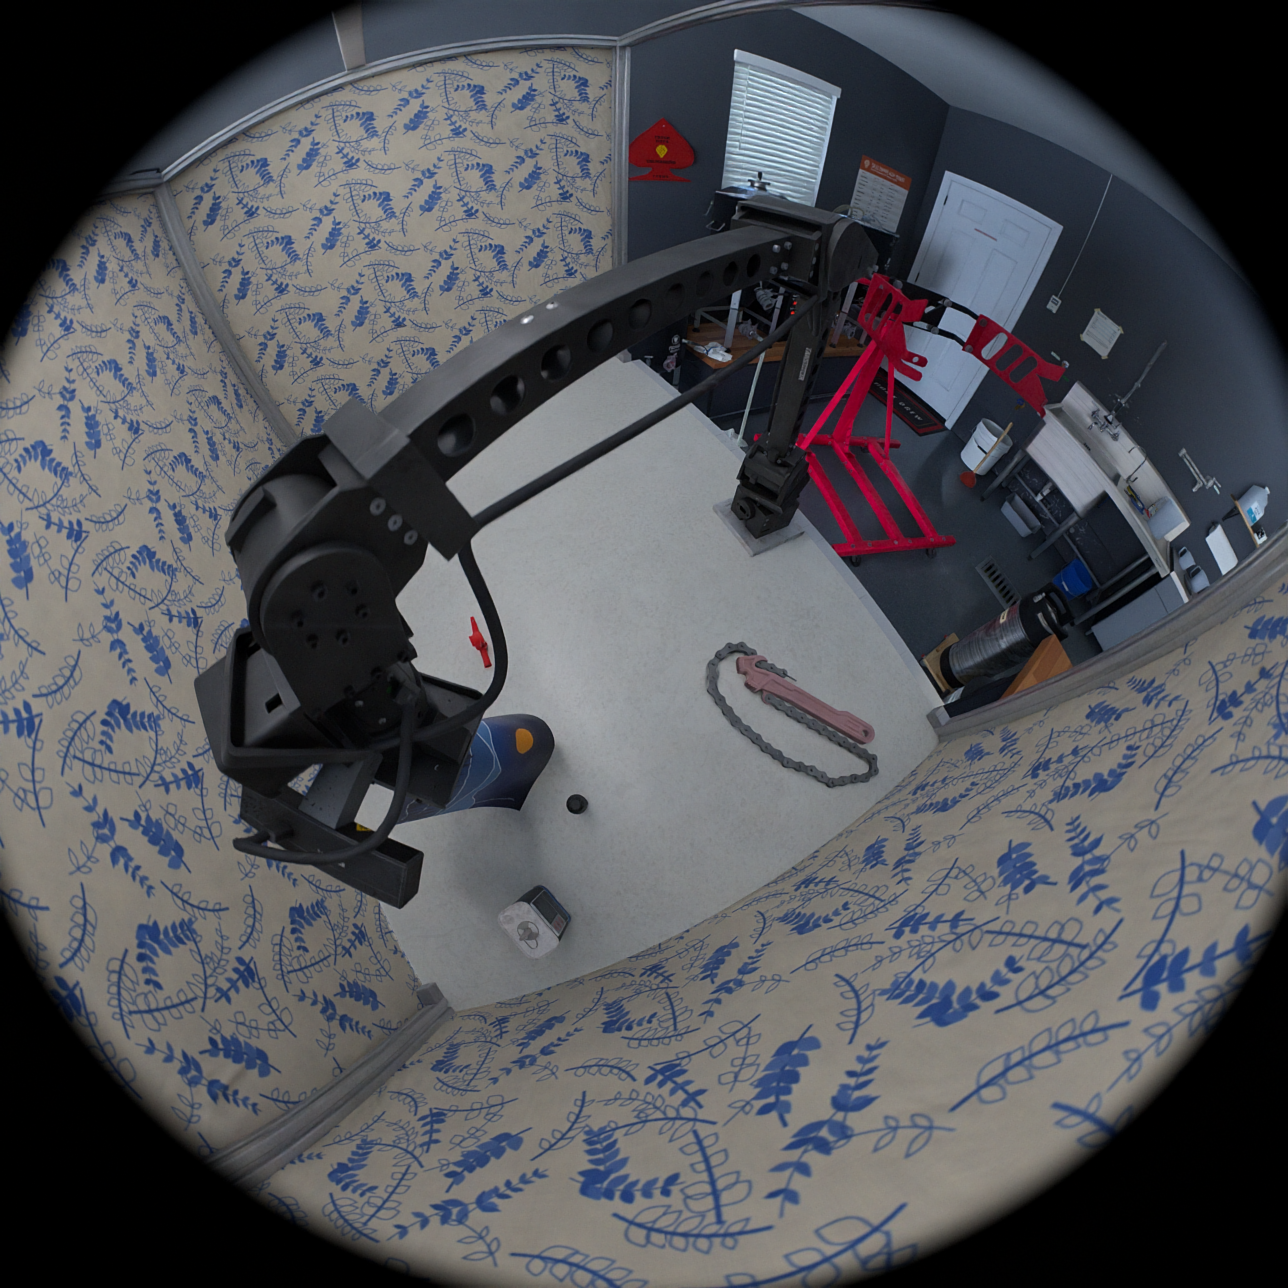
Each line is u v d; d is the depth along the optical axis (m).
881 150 0.871
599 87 0.255
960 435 2.382
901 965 0.167
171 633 0.253
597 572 0.678
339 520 0.102
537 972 0.407
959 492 2.087
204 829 0.206
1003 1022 0.067
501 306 0.722
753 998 0.223
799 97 0.584
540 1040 0.251
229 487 0.425
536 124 0.317
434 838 0.484
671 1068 0.165
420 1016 0.304
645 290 0.143
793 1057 0.133
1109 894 0.077
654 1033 0.221
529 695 0.584
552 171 0.445
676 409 0.178
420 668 0.595
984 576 1.785
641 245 1.412
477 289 0.652
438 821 0.495
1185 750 0.083
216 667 0.121
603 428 0.848
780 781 0.537
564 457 0.802
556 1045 0.236
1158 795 0.089
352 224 0.355
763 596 0.667
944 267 1.562
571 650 0.617
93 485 0.119
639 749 0.555
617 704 0.583
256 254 0.268
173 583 0.269
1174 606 0.884
